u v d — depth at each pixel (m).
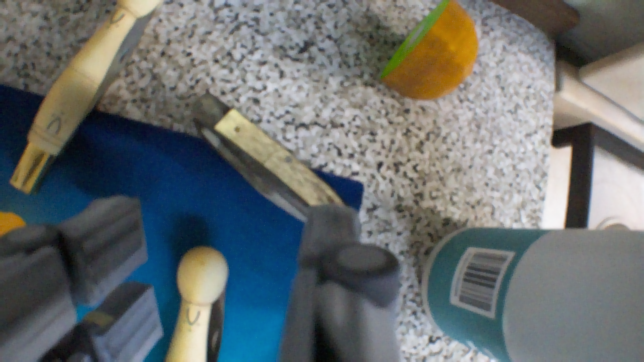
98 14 0.166
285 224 0.181
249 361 0.170
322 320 0.050
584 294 0.099
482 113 0.221
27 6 0.155
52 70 0.157
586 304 0.097
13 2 0.153
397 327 0.193
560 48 0.278
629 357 0.078
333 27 0.200
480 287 0.149
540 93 0.238
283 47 0.191
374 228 0.195
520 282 0.128
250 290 0.174
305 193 0.170
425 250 0.201
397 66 0.166
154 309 0.105
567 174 0.292
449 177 0.210
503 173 0.221
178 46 0.176
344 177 0.192
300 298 0.054
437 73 0.162
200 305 0.147
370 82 0.202
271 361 0.173
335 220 0.084
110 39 0.147
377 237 0.195
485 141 0.220
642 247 0.092
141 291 0.100
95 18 0.165
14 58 0.152
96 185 0.159
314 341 0.053
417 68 0.163
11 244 0.062
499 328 0.133
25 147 0.150
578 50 0.271
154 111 0.170
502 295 0.134
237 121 0.165
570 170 0.262
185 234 0.168
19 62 0.153
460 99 0.218
